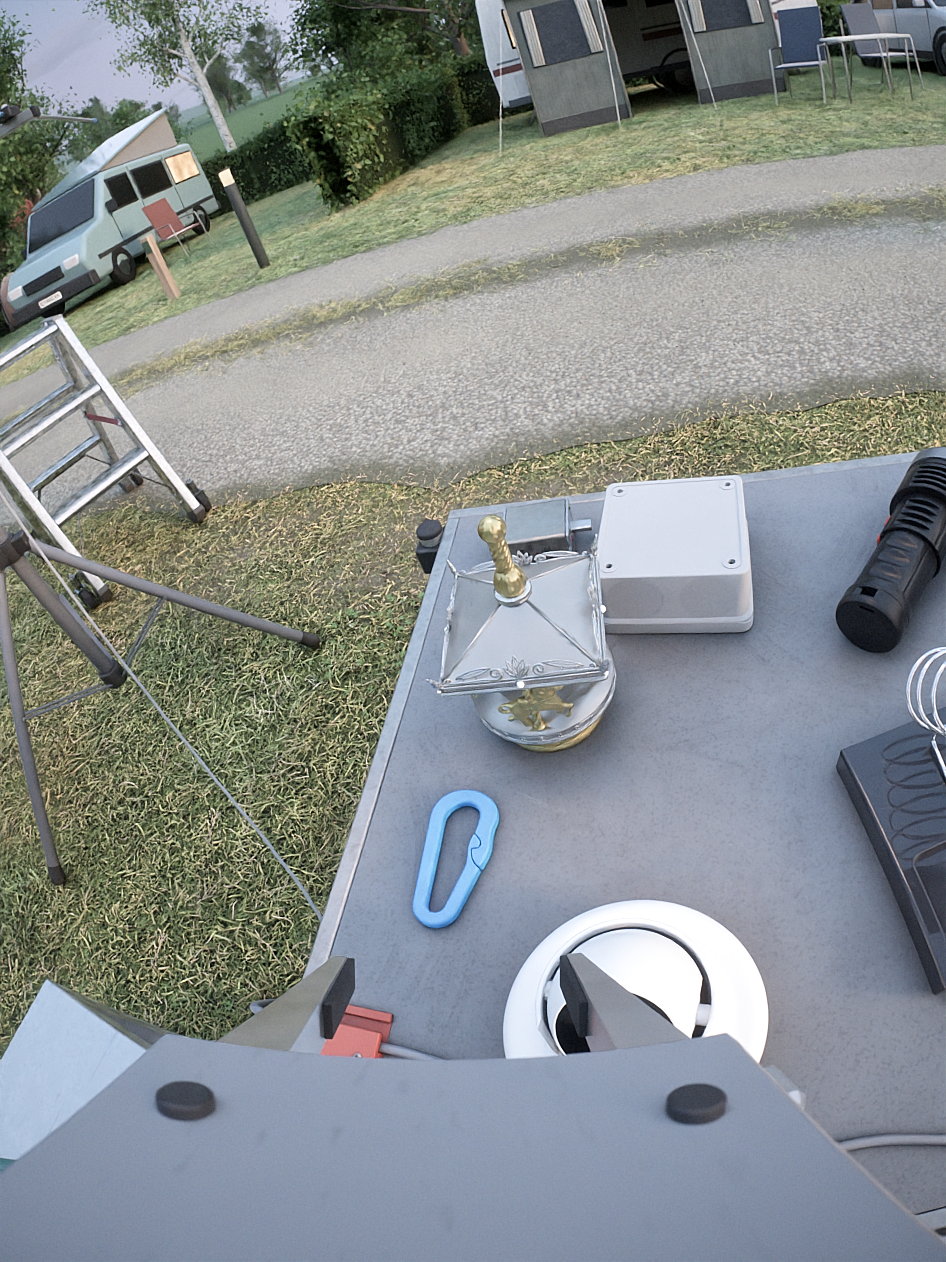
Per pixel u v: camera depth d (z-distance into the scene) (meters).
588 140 6.246
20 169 15.841
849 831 0.249
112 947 0.899
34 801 1.024
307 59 13.266
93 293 11.254
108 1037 0.423
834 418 1.395
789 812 0.270
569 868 0.290
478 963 0.264
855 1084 0.158
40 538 2.192
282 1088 0.051
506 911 0.282
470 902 0.291
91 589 1.906
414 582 1.448
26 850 1.125
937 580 0.334
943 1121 0.125
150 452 1.901
